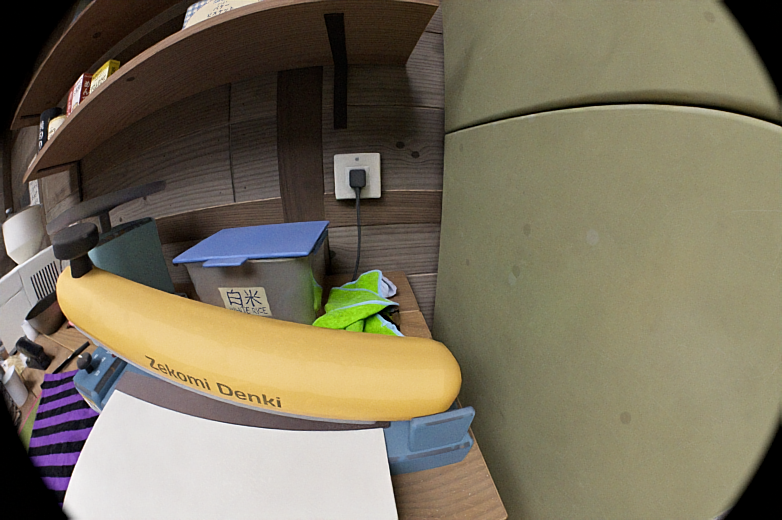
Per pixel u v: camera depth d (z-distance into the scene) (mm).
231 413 136
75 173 211
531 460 161
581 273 136
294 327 125
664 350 65
